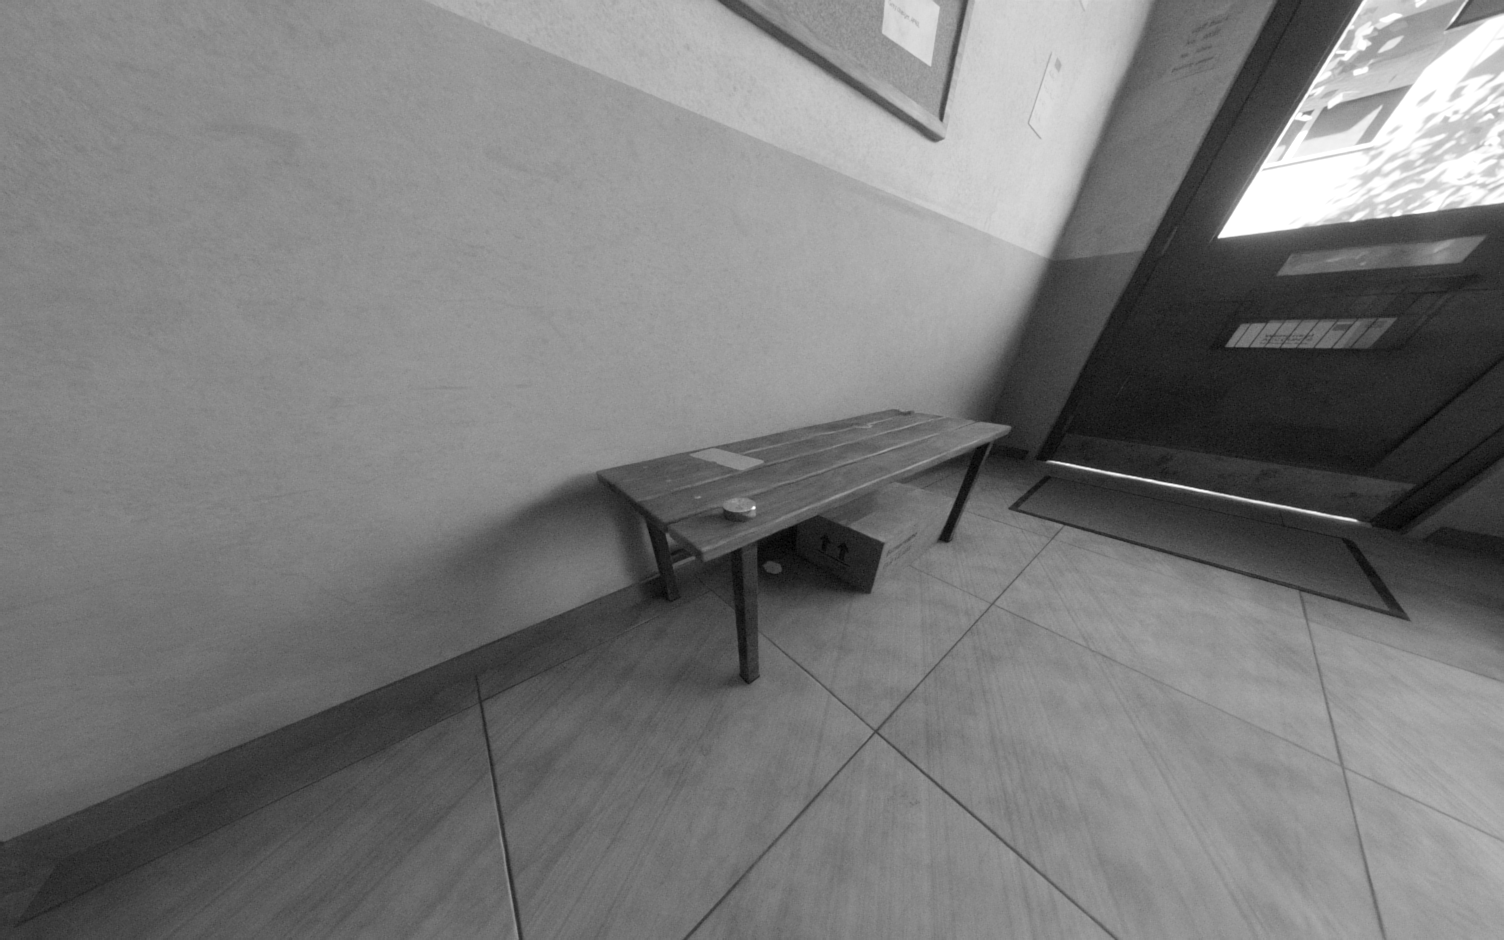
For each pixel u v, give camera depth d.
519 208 0.405
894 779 0.483
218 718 0.448
